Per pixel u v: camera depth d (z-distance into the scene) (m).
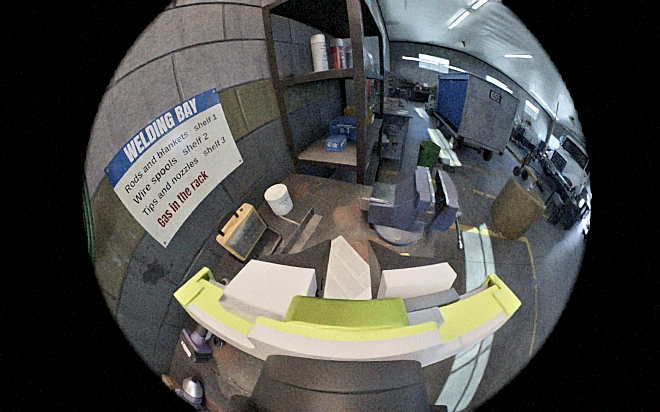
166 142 0.183
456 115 2.151
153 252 0.159
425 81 7.204
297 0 0.193
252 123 0.466
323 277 0.085
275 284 0.052
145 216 0.144
